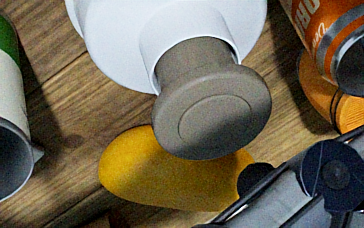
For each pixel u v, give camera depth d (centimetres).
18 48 49.0
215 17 39.2
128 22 39.8
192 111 35.5
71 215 62.9
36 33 48.5
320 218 16.1
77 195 61.2
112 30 40.2
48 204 61.1
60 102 53.4
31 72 50.7
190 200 55.4
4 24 45.8
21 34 48.3
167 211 65.8
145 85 43.8
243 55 44.2
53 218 62.6
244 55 44.3
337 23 40.4
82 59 51.1
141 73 42.8
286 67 56.5
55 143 56.2
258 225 15.8
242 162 55.6
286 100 59.1
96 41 40.8
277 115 60.2
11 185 42.9
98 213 63.6
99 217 62.3
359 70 41.8
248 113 36.6
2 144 45.4
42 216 62.0
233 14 41.2
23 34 48.3
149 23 39.5
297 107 60.1
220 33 38.1
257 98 36.2
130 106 55.4
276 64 56.0
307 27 42.6
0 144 45.5
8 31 45.8
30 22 47.8
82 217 63.4
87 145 57.2
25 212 61.1
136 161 52.1
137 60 41.8
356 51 40.6
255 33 43.2
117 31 40.2
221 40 38.7
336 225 17.7
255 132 38.1
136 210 64.6
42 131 55.0
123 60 41.8
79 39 49.7
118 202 63.2
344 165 16.5
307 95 52.5
